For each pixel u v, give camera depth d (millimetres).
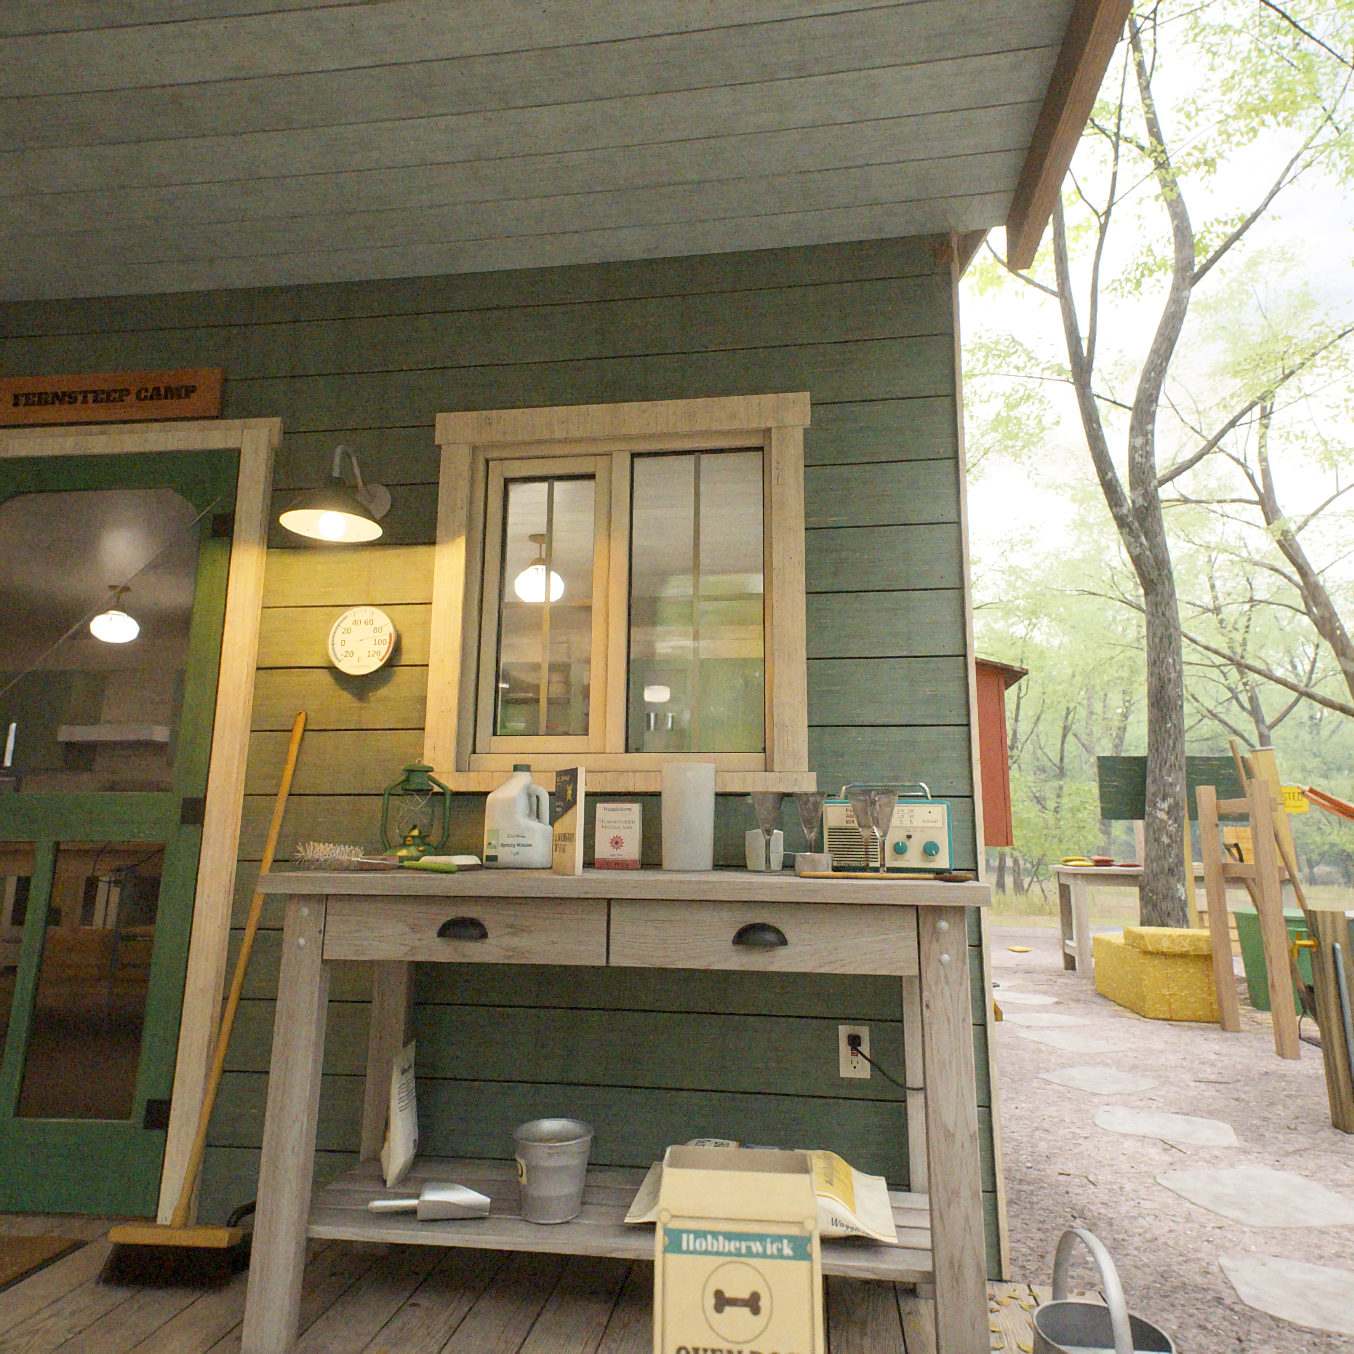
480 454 2619
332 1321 1856
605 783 2351
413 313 2700
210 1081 2136
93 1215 2381
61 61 2011
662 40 1916
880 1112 2140
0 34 1953
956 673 2290
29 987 2466
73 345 2845
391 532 2583
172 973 2414
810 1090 2170
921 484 2388
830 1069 2171
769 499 2472
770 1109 2175
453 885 1797
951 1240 1602
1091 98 1896
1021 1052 4220
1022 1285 2030
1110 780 6684
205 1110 2111
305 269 2692
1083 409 6529
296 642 2565
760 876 1899
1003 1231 2048
